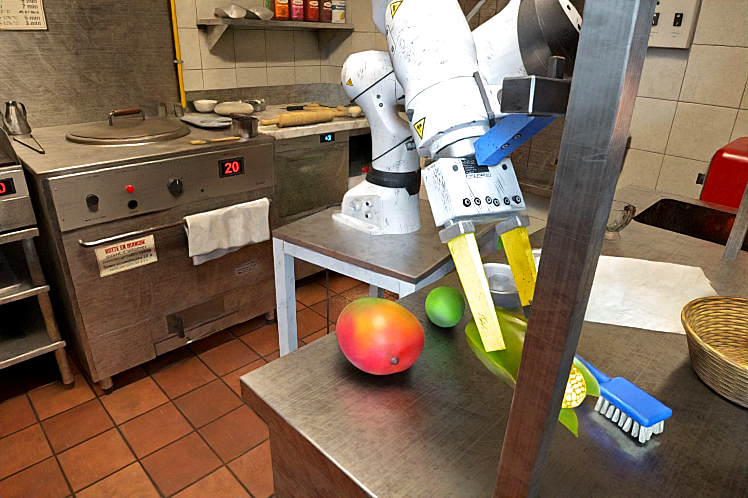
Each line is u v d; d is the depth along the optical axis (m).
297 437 0.513
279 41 2.792
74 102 2.152
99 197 1.547
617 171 0.243
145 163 1.619
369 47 2.775
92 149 1.696
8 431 1.634
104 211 1.572
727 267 0.916
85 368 1.786
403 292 0.933
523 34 0.478
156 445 1.614
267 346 2.160
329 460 0.476
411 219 1.108
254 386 0.570
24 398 1.790
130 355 1.812
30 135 1.864
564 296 0.262
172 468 1.528
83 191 1.507
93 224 1.561
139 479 1.483
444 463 0.473
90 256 1.596
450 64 0.456
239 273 2.055
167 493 1.441
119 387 1.874
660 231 1.087
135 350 1.821
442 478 0.456
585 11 0.214
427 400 0.556
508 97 0.351
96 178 1.522
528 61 0.488
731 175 1.327
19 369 1.944
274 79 2.850
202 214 1.772
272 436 0.571
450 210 0.439
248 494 1.453
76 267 1.574
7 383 1.861
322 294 2.609
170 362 2.030
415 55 0.466
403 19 0.474
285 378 0.585
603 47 0.213
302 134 2.181
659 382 0.593
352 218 1.160
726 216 1.248
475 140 0.457
